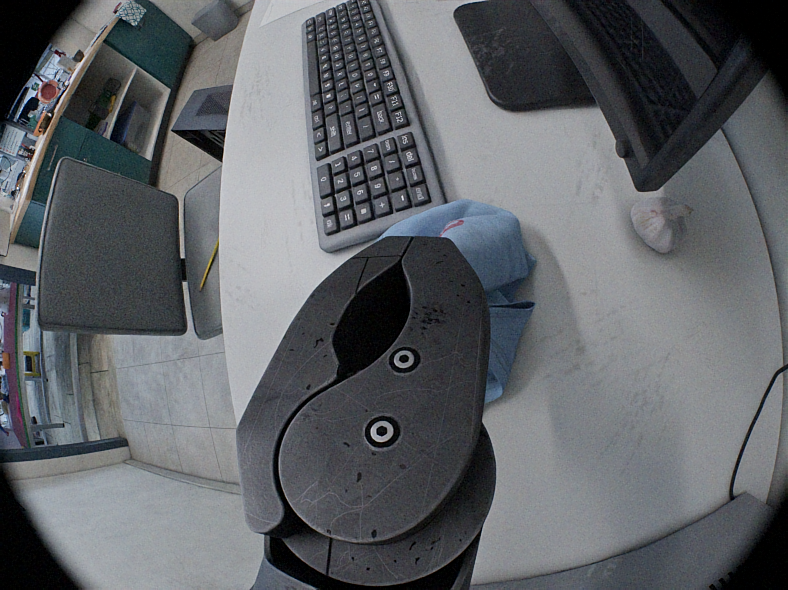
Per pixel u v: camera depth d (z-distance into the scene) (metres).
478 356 0.084
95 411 1.595
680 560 0.146
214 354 1.263
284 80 0.404
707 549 0.132
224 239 0.388
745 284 0.215
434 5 0.357
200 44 1.786
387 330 0.136
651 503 0.220
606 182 0.275
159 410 1.347
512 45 0.304
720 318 0.224
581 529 0.239
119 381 1.489
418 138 0.311
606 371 0.258
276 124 0.392
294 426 0.077
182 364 1.317
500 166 0.306
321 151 0.339
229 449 1.196
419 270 0.117
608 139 0.278
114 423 1.494
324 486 0.065
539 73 0.291
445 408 0.076
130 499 0.845
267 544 0.072
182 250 1.399
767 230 0.205
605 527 0.231
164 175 1.555
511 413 0.277
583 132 0.286
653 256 0.255
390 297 0.129
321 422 0.077
